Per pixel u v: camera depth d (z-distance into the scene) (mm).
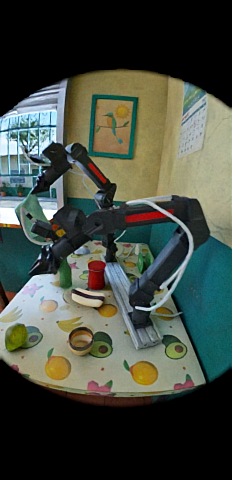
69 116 1014
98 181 669
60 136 992
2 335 412
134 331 465
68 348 416
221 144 397
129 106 988
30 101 897
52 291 651
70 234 387
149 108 994
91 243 1220
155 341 442
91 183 1187
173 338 475
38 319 501
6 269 1479
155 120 1023
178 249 383
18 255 1418
